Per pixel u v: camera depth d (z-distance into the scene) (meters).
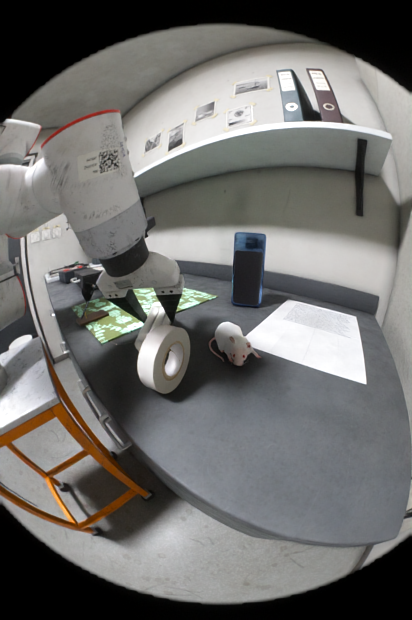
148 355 0.154
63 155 0.059
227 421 0.156
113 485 0.501
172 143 0.643
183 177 0.613
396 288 0.348
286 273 0.588
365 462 0.089
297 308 0.452
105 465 0.297
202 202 0.680
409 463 0.060
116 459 0.653
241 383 0.207
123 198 0.123
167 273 0.208
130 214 0.139
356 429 0.128
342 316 0.413
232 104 0.412
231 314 0.401
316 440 0.127
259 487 0.092
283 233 0.548
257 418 0.159
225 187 0.601
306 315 0.410
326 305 0.489
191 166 0.500
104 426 0.243
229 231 0.658
